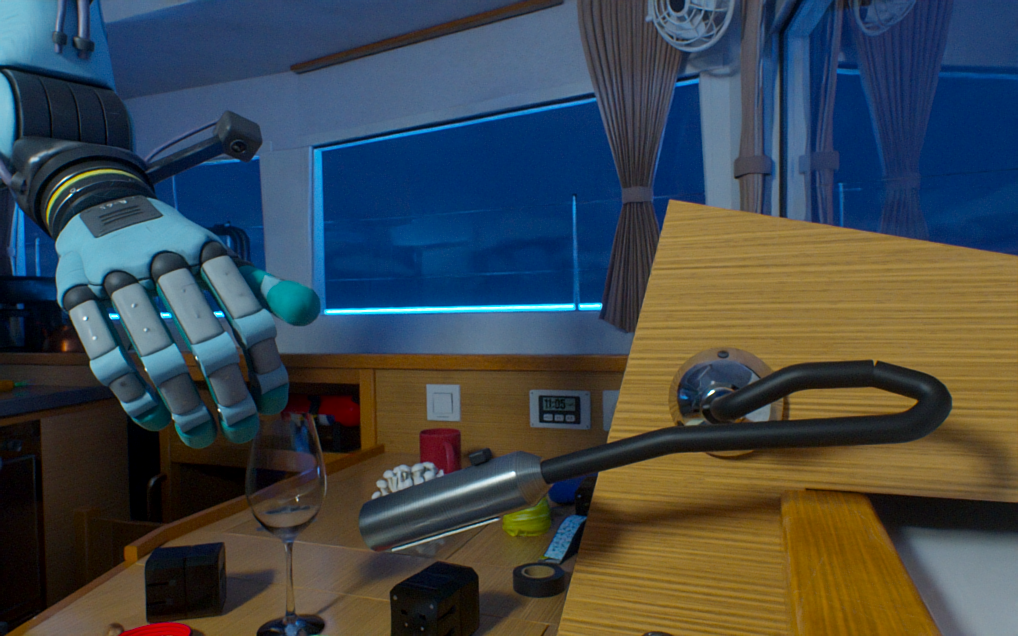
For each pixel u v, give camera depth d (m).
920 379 0.310
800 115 1.356
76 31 0.447
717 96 1.532
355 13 1.773
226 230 2.287
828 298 0.381
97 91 0.451
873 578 0.264
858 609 0.238
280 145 2.215
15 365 2.053
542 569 0.855
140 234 0.347
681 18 1.351
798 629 0.229
